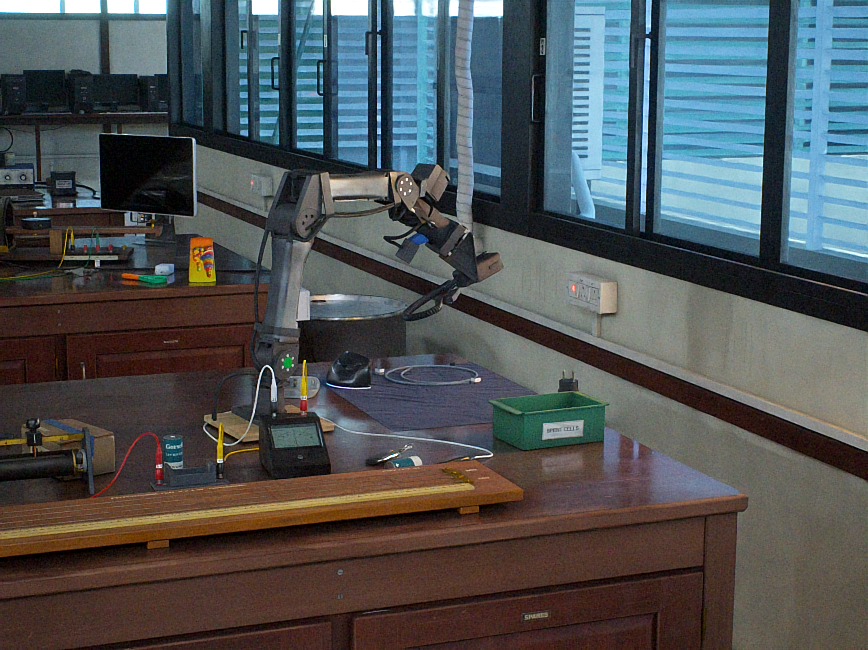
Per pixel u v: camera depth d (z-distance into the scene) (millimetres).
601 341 4618
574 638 2574
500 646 2528
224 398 3315
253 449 2906
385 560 2444
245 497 2502
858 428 3545
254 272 5034
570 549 2561
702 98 10749
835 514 3643
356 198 3120
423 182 3208
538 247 5006
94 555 2322
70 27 15028
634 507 2577
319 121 9700
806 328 3705
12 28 14837
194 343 4779
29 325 4604
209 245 4825
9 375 4592
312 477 2617
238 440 2901
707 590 2668
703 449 4161
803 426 3712
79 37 15073
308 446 2751
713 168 9545
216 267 5135
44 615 2263
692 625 2655
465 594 2505
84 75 14720
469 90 5295
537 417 2917
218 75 8620
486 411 3213
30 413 3175
